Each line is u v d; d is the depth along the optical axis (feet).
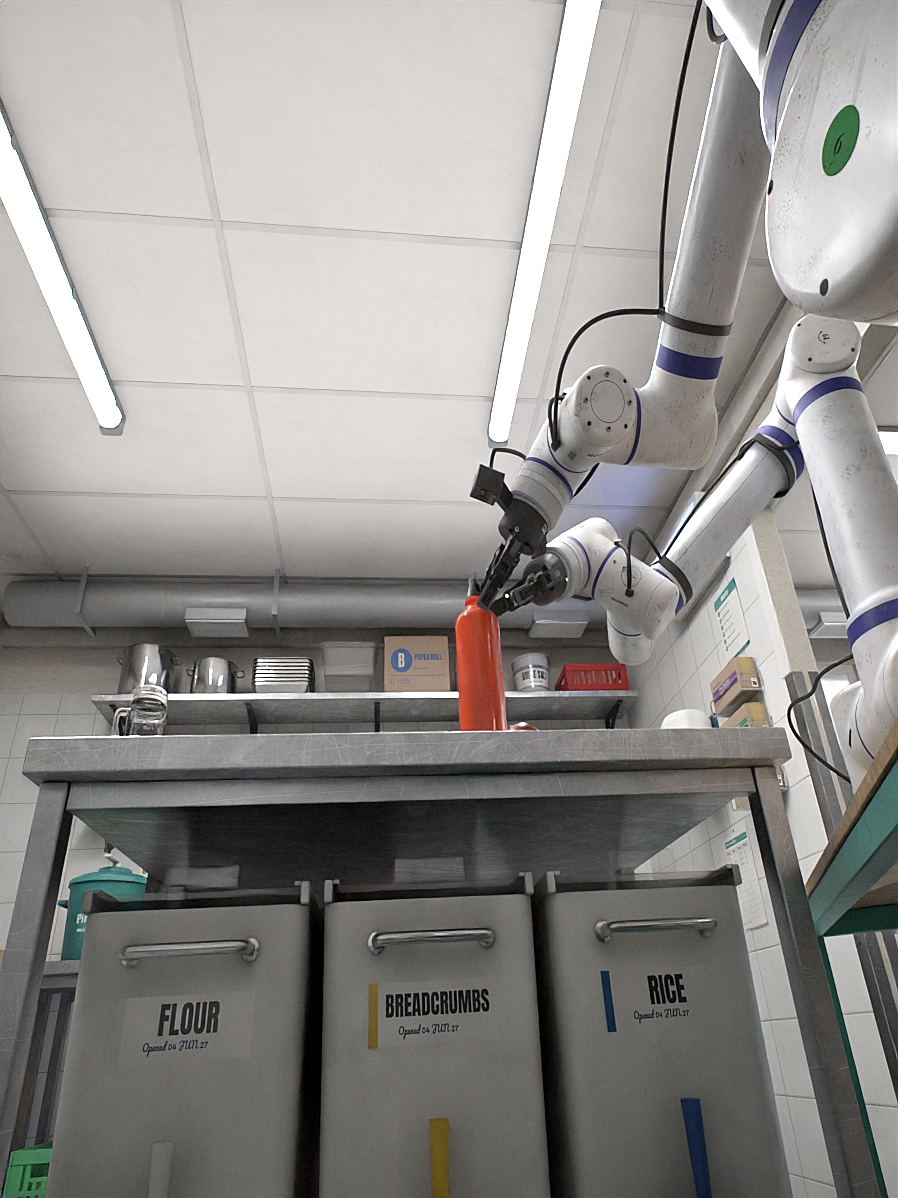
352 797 2.933
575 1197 2.662
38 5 5.396
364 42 5.714
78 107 5.980
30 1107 9.363
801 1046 7.612
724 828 9.323
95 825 3.351
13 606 11.063
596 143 6.463
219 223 6.864
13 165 6.115
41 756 2.762
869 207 1.178
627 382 3.180
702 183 2.931
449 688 11.753
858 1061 6.713
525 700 11.935
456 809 3.480
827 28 1.296
